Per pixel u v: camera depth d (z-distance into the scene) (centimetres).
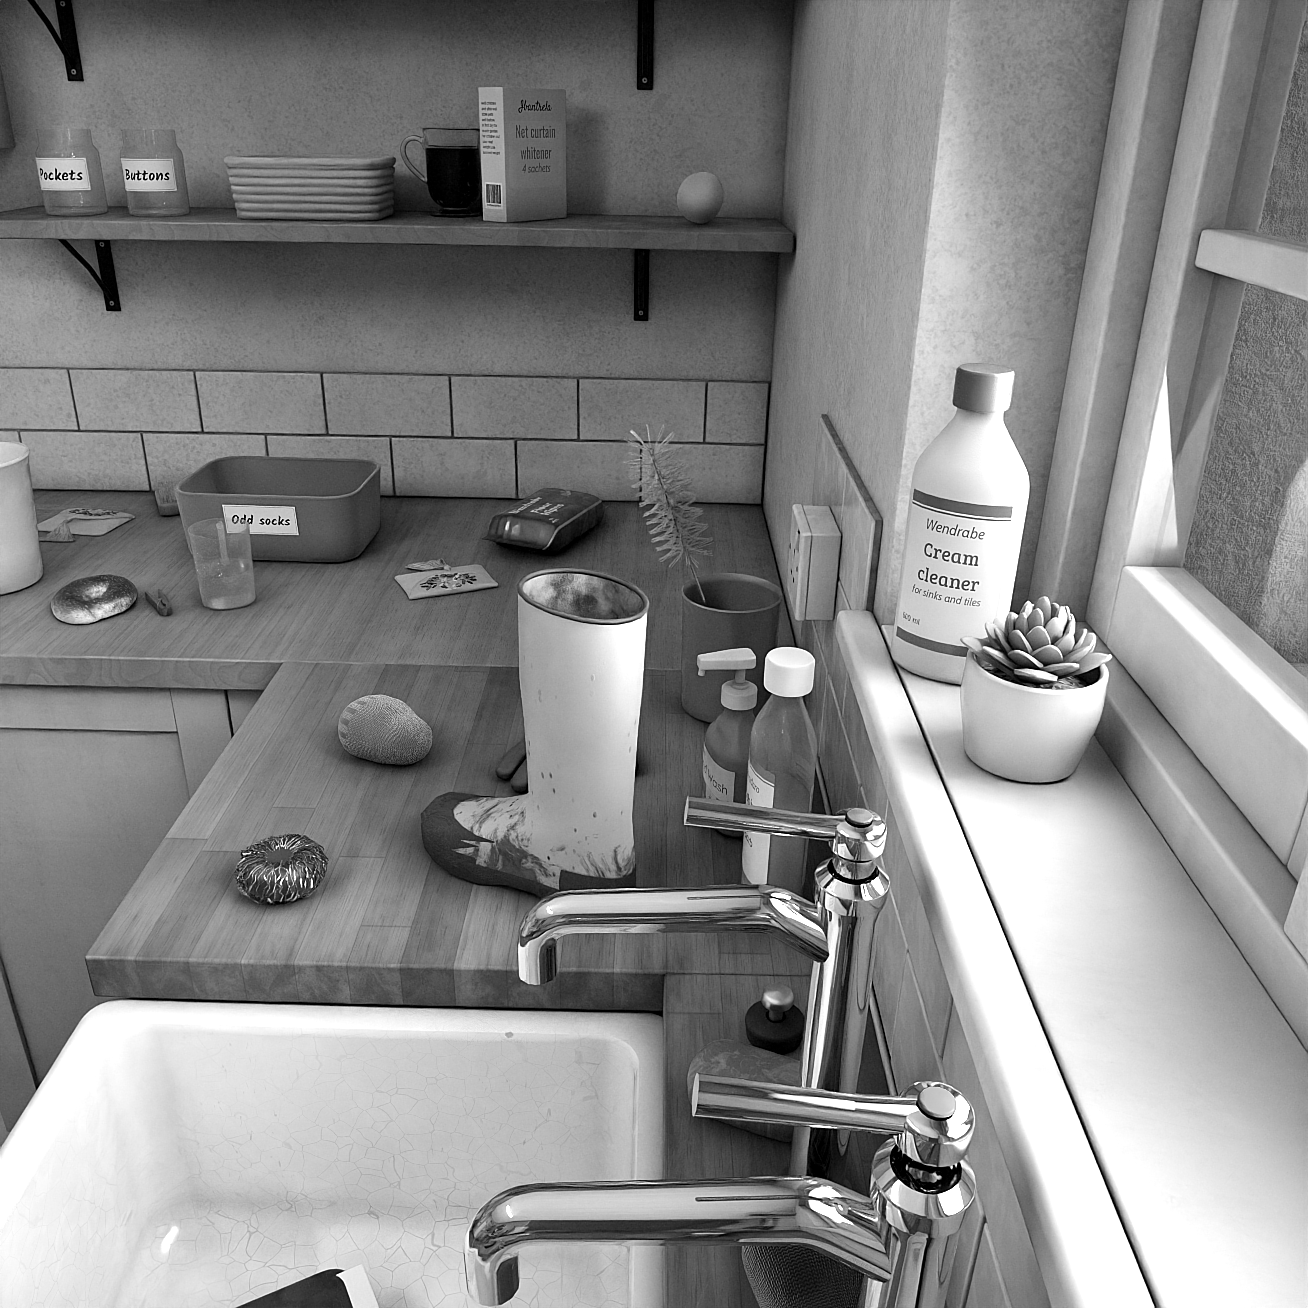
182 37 158.8
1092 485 78.4
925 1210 40.1
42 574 153.2
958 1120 39.6
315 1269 91.5
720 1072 73.0
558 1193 42.3
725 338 176.5
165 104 162.6
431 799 106.4
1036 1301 47.8
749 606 123.8
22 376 178.6
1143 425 72.9
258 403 180.3
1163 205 70.6
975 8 70.8
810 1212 41.4
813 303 131.4
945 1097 40.1
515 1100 88.7
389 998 87.2
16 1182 72.8
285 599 148.1
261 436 182.6
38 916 151.4
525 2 156.9
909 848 64.2
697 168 166.0
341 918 90.7
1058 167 74.7
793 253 152.1
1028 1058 48.2
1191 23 66.2
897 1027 75.6
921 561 77.4
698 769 112.3
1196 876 59.5
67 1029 160.1
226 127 163.9
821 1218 41.4
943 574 76.6
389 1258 92.6
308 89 161.7
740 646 115.8
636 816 104.7
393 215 160.6
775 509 168.2
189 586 151.3
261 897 91.2
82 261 164.3
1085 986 52.3
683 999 83.3
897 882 76.7
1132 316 73.5
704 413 180.8
